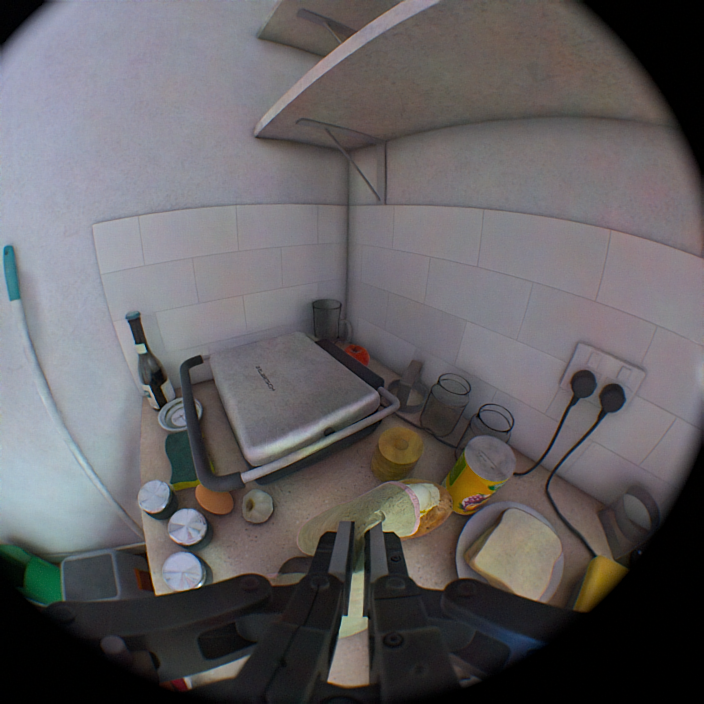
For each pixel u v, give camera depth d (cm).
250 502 24.0
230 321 52.4
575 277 20.3
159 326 43.8
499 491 23.6
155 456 31.4
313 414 30.9
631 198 11.1
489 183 28.8
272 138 43.2
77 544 38.0
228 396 34.2
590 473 16.6
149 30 20.0
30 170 19.8
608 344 16.7
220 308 50.2
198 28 24.7
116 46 18.5
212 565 16.9
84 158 25.8
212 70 31.1
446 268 39.5
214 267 46.7
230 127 38.5
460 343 39.6
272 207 49.0
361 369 43.7
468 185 32.0
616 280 15.1
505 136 23.5
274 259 53.4
